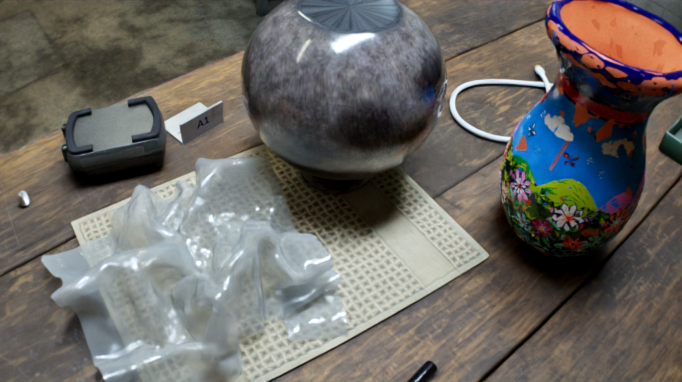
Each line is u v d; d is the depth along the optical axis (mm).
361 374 468
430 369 460
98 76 2294
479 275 545
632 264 561
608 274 551
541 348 490
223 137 667
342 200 601
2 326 470
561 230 487
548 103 476
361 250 556
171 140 660
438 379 467
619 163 448
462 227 588
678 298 529
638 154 452
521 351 487
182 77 753
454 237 573
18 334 467
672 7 1699
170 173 622
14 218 562
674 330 502
